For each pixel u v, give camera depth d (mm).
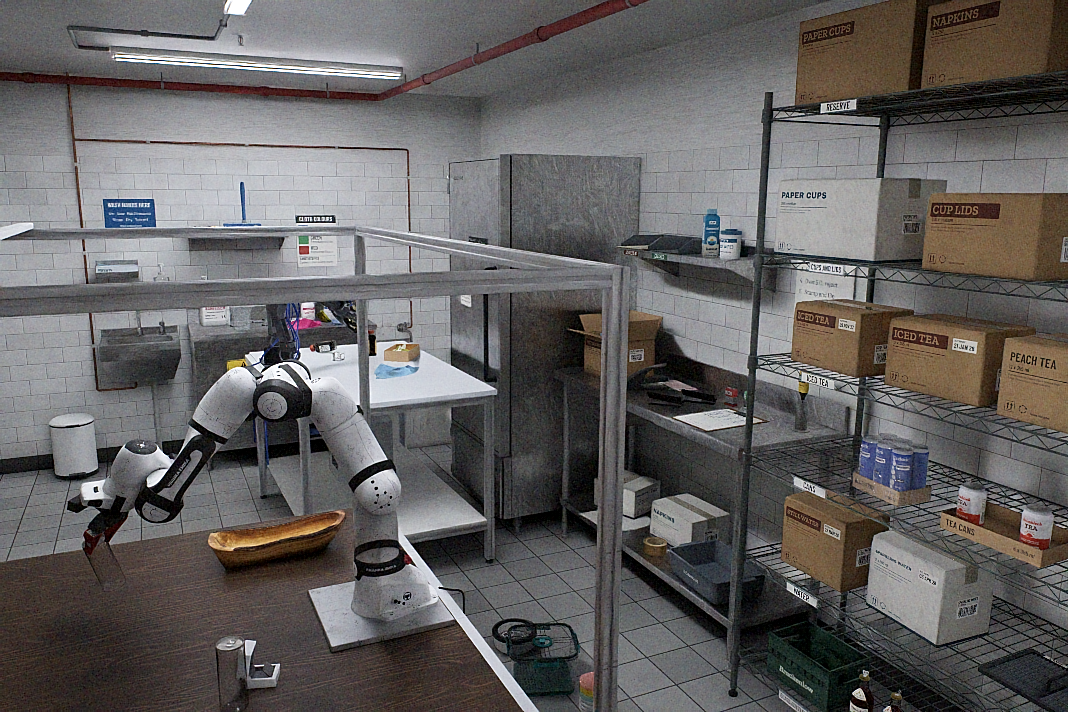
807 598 2584
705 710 2891
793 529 2735
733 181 3601
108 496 1986
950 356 2145
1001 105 2427
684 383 3884
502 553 4140
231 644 1697
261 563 2395
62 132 5054
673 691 3000
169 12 3307
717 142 3680
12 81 4900
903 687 2757
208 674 1843
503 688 1798
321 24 3522
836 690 2595
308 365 4371
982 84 1990
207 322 5417
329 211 5822
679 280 4021
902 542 2395
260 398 1872
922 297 2765
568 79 4890
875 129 2889
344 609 2102
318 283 1021
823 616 3299
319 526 2530
